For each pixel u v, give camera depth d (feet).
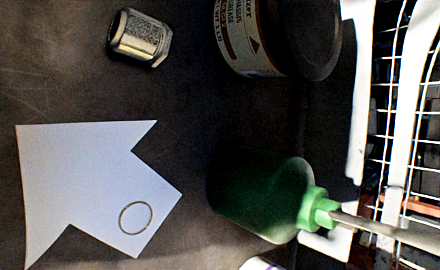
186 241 0.784
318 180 1.224
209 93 0.766
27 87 0.441
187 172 0.748
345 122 1.088
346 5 1.001
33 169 0.463
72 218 0.528
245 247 1.017
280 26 0.527
